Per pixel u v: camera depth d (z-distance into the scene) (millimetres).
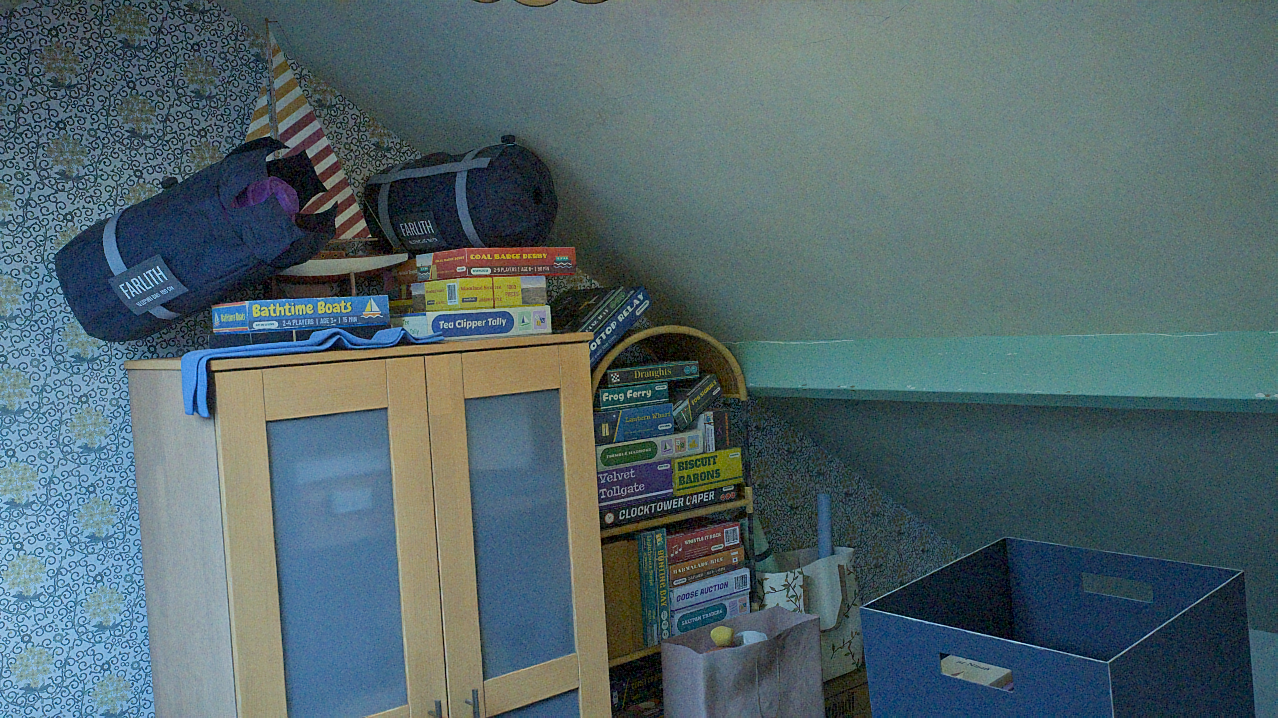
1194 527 3071
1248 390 1999
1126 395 2164
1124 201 1834
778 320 2832
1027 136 1773
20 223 2148
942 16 1595
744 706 2700
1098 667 1590
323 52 2417
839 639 3162
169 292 2036
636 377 2751
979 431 3015
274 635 1944
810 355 2841
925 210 2089
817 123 1959
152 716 2304
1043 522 3524
